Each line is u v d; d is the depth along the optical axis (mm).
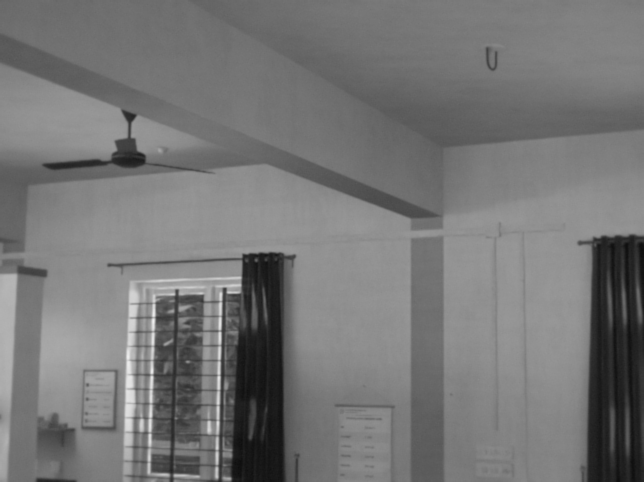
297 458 8013
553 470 7183
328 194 8183
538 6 4883
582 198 7318
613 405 6993
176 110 4806
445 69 5874
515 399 7355
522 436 7287
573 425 7161
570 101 6504
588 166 7327
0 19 3771
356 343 7931
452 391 7560
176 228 8763
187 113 4857
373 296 7916
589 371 7025
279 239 8306
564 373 7229
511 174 7561
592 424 7015
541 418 7261
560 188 7394
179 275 8694
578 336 7217
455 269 7660
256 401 8063
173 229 8774
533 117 6901
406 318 7780
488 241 7577
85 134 7525
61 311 9183
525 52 5558
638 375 6867
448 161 7783
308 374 8074
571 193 7356
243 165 8534
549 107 6649
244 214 8492
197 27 4919
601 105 6588
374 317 7892
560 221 7366
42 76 4293
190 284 8816
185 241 8708
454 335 7604
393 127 6980
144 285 9017
